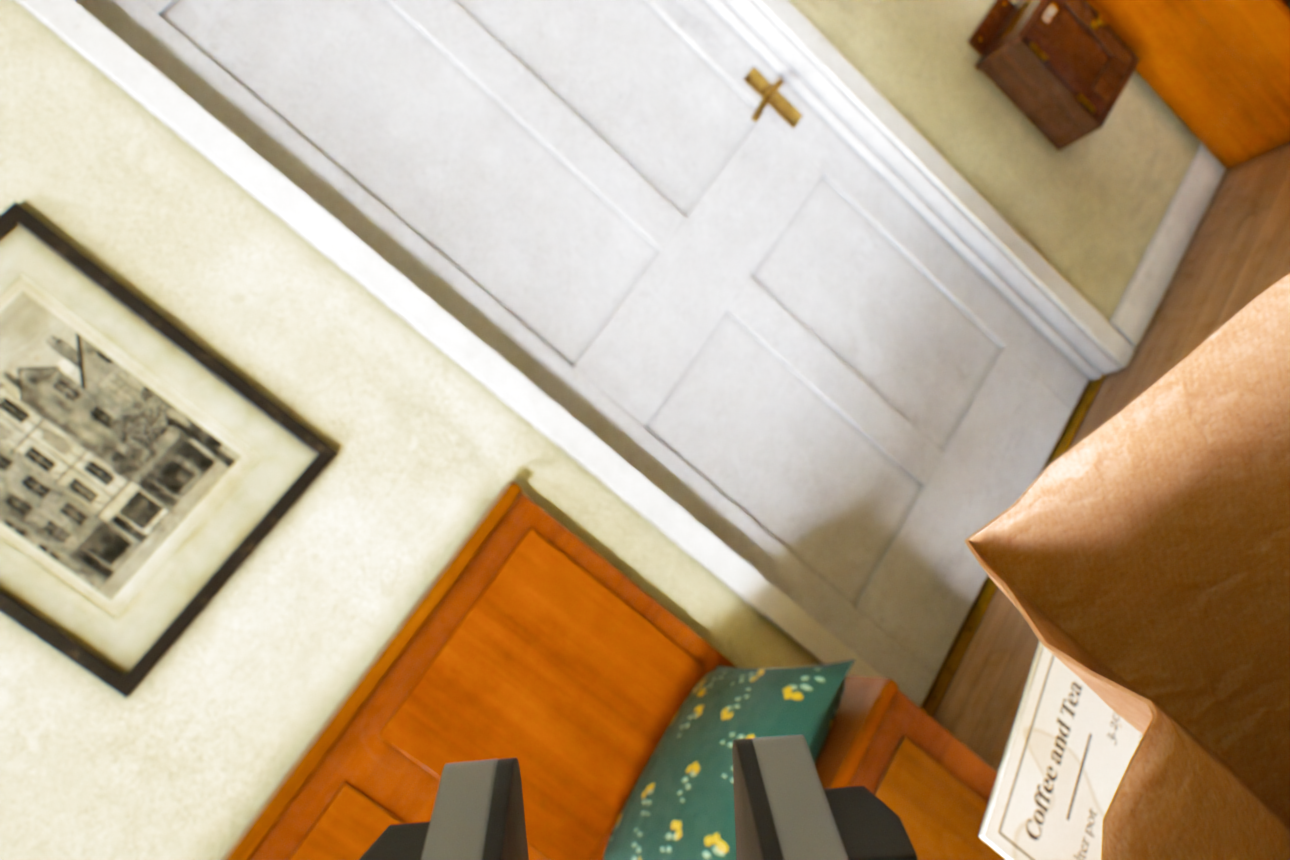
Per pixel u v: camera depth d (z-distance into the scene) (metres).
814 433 2.234
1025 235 2.438
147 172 1.699
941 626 2.265
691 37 2.253
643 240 2.144
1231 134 2.635
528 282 2.028
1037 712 0.471
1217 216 2.607
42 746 1.517
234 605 1.646
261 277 1.742
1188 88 2.602
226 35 1.876
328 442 1.741
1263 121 2.563
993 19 2.494
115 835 1.535
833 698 1.502
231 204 1.742
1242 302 2.287
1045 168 2.497
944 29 2.440
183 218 1.709
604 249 2.105
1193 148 2.717
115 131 1.690
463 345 1.842
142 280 1.669
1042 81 2.397
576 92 2.137
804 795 0.094
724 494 2.123
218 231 1.727
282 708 1.649
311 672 1.674
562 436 1.888
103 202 1.666
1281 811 0.330
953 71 2.430
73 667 1.548
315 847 1.594
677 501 2.063
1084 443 0.289
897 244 2.393
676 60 2.245
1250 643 0.308
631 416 2.054
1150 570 0.302
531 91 2.082
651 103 2.203
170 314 1.678
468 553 1.736
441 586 1.710
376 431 1.774
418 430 1.802
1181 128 2.711
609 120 2.157
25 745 1.509
